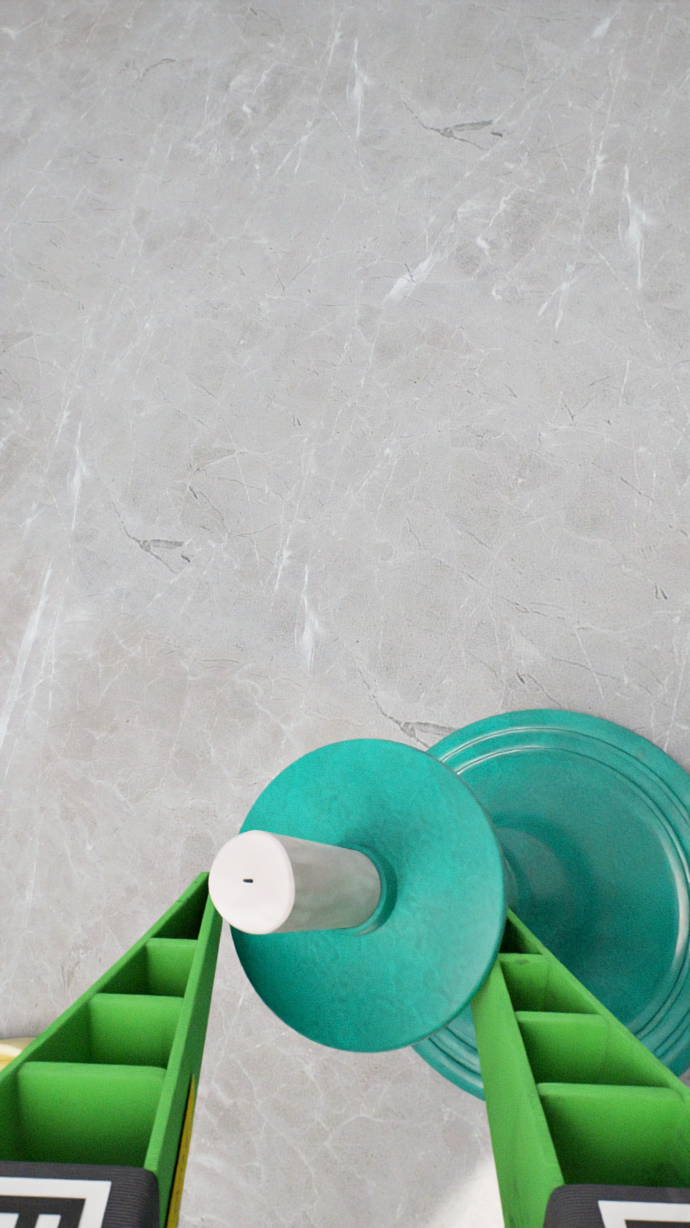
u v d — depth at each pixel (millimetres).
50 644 366
